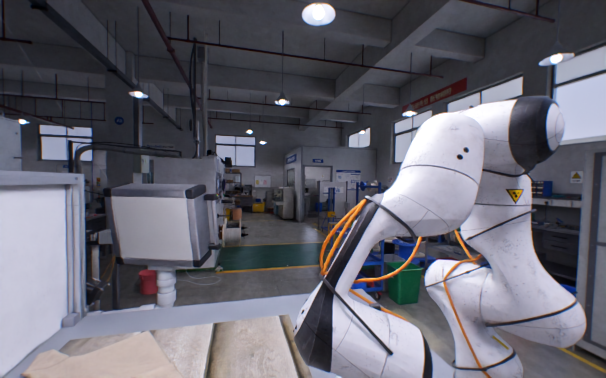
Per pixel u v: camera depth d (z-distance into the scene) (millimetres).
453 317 517
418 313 2823
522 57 4703
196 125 6234
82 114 10266
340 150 9309
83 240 1004
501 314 451
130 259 1395
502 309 449
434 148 352
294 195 9993
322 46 5859
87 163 10380
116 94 6209
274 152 12255
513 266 441
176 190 1282
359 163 9519
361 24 4710
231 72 6988
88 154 10486
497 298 456
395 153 8778
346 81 6929
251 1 4210
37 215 830
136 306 2871
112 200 1324
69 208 965
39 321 844
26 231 789
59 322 934
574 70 4081
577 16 3939
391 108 8761
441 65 6596
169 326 962
